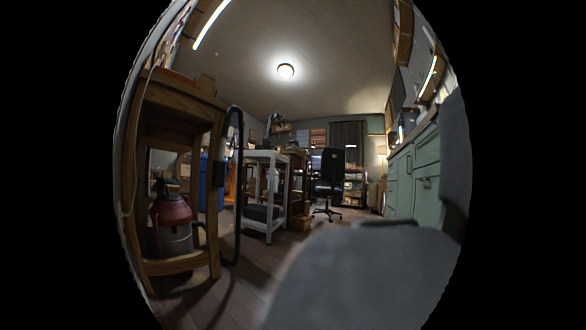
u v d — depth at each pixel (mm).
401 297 62
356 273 121
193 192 790
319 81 2604
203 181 1587
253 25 1368
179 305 260
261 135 5160
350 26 1216
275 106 3907
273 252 1023
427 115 359
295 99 3443
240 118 672
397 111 1919
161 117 519
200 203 1576
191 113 469
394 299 66
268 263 860
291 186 1672
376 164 3285
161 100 312
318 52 1850
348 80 2372
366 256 142
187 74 2056
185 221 505
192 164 781
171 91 351
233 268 718
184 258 422
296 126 4817
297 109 3989
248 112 4367
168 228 402
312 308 95
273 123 5278
